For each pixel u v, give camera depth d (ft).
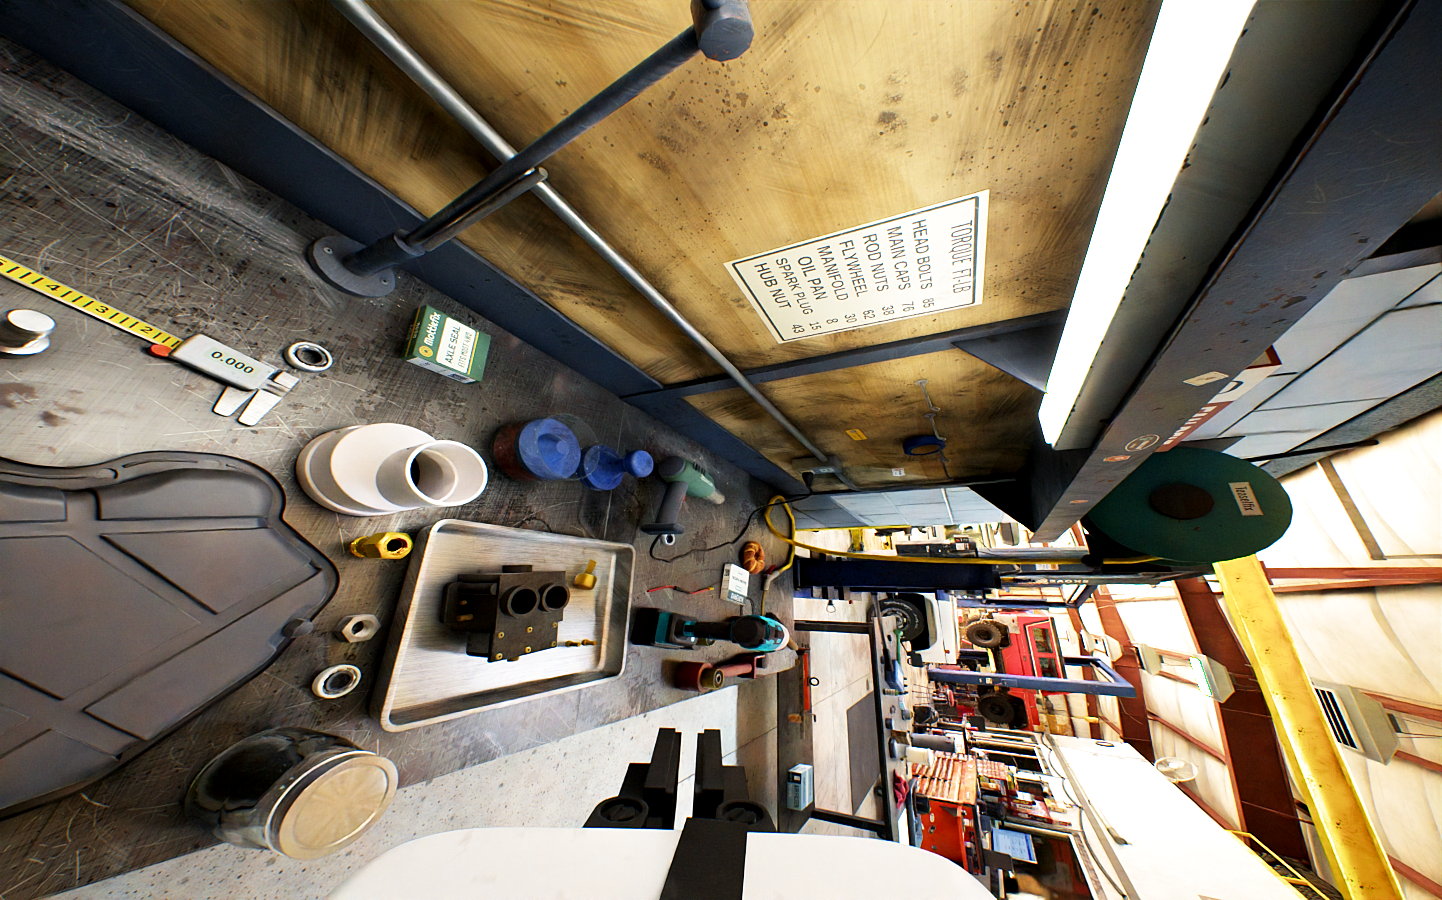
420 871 0.235
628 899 0.219
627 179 1.492
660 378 2.823
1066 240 1.688
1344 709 13.386
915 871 0.248
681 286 1.992
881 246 1.738
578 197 1.564
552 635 1.990
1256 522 3.166
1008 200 1.530
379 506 1.530
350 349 1.692
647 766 0.455
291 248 1.581
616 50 1.142
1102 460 2.050
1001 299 2.018
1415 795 16.364
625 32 1.106
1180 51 0.719
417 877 0.231
